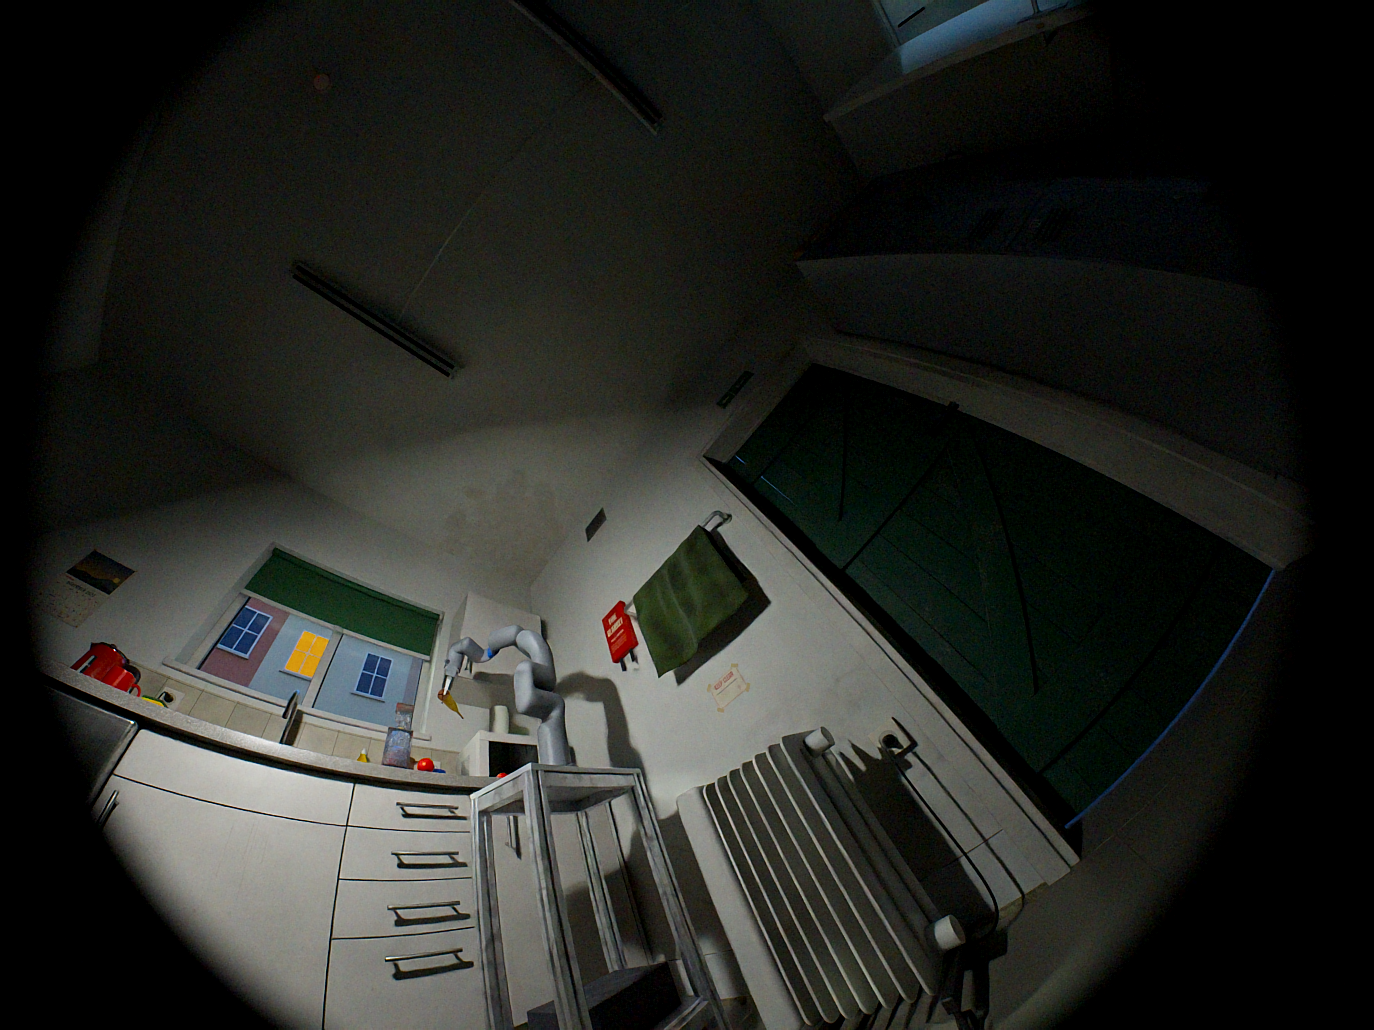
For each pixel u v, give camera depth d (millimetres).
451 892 531
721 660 1154
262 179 766
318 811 471
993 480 849
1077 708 439
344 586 1520
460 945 426
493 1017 235
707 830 558
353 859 443
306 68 569
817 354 1654
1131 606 425
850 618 887
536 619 2141
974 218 611
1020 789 394
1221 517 283
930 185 795
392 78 792
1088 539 571
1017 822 357
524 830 825
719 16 1029
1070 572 584
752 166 1654
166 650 553
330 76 644
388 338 1458
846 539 1166
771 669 1001
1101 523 553
